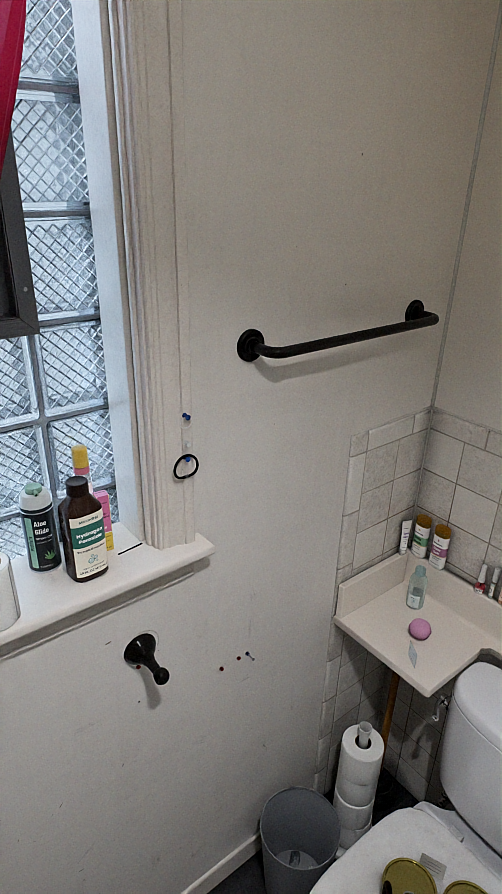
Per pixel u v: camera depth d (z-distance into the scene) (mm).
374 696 1797
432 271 1215
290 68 839
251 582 1220
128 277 823
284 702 1485
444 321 1309
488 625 1403
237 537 1140
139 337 857
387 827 1304
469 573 1435
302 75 855
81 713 1051
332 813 1547
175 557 998
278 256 950
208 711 1293
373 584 1492
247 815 1584
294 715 1543
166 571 984
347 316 1104
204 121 787
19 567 964
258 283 944
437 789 1738
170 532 1009
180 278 830
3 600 815
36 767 1031
